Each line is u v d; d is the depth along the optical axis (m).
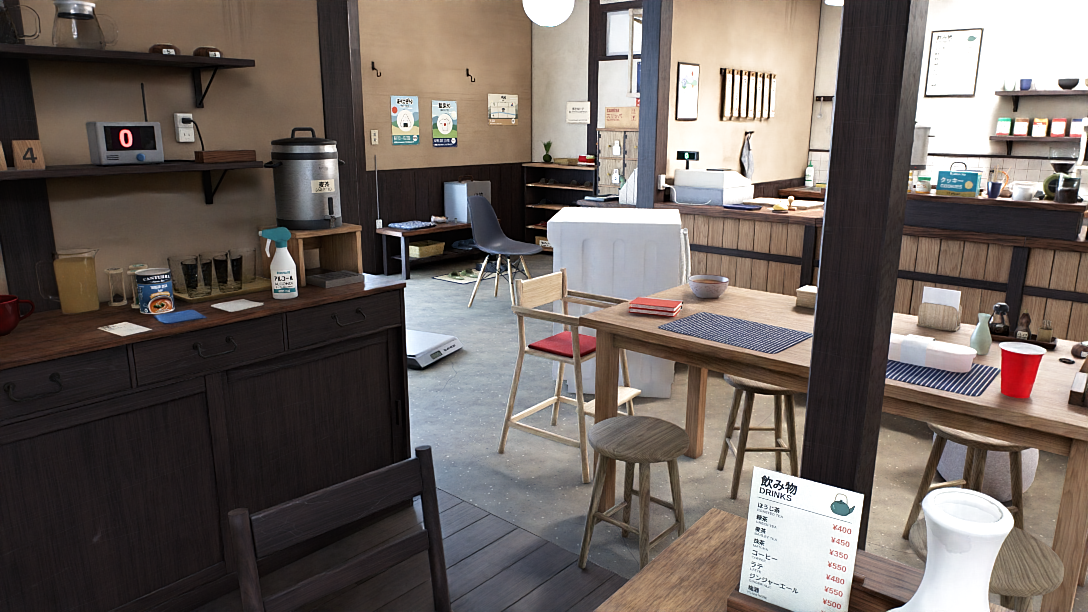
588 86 7.257
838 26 5.651
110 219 2.176
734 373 2.175
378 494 1.376
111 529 1.890
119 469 1.882
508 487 2.805
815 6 5.638
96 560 1.873
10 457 1.694
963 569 0.724
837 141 1.500
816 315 1.592
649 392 3.726
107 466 1.859
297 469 2.303
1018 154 5.034
